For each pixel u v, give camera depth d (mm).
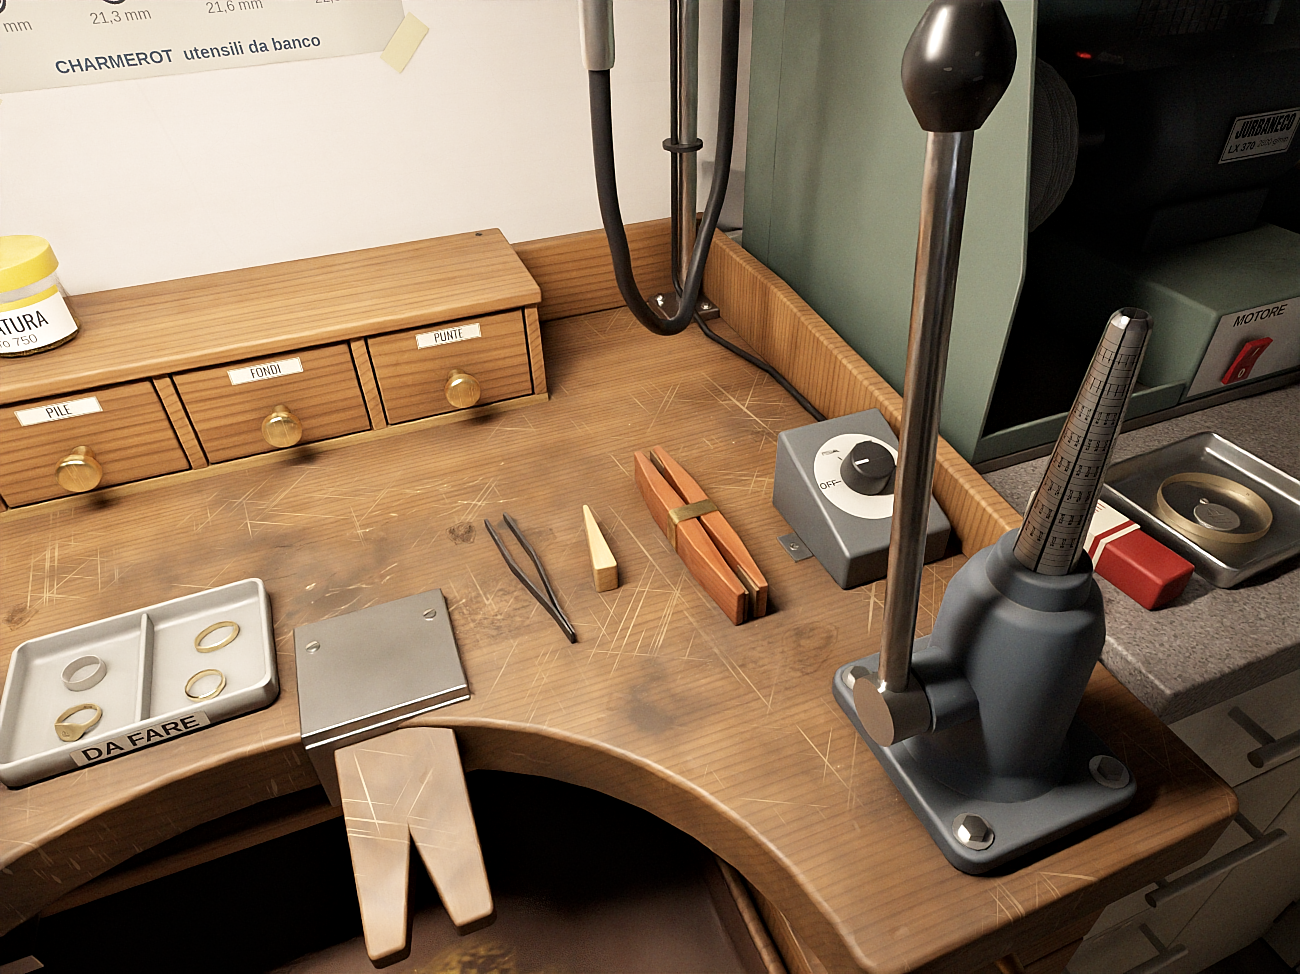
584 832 621
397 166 677
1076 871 358
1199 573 493
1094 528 495
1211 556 483
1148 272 626
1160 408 612
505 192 722
